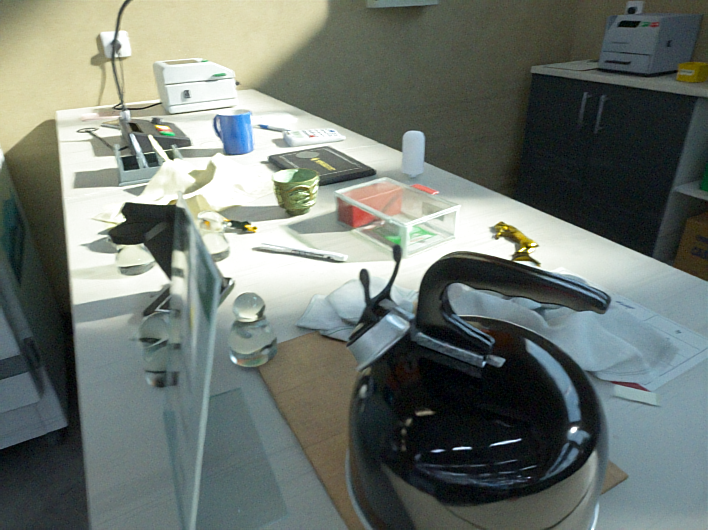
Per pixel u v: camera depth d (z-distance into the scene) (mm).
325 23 2141
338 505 375
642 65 2159
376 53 2307
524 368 343
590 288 285
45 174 1879
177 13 1867
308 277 687
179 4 1858
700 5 2244
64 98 1809
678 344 536
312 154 1160
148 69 1897
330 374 504
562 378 337
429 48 2426
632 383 486
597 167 2404
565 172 2575
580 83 2373
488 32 2548
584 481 301
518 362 349
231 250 767
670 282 649
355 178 1039
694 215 2311
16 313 1369
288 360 526
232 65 2033
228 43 1992
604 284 649
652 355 517
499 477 287
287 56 2122
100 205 952
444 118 2637
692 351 525
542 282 290
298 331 578
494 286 309
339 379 497
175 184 990
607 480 387
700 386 481
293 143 1269
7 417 1475
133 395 493
